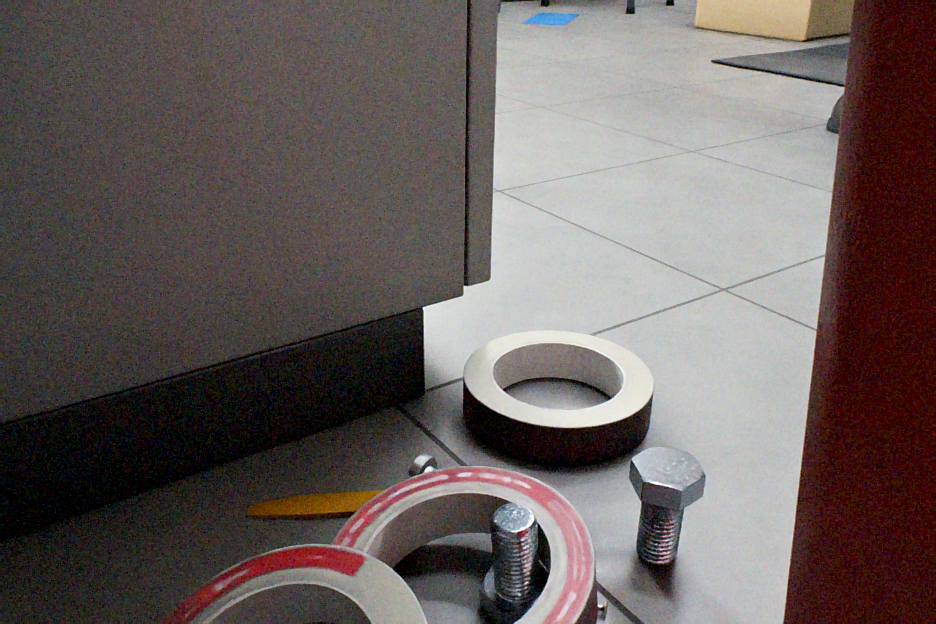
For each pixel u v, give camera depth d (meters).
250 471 0.434
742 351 0.559
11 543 0.383
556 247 0.728
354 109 0.405
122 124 0.346
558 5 2.592
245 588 0.300
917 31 0.088
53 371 0.368
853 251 0.105
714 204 0.841
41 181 0.337
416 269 0.463
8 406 0.363
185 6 0.343
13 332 0.352
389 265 0.452
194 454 0.425
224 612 0.295
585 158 0.992
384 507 0.359
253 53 0.367
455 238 0.471
